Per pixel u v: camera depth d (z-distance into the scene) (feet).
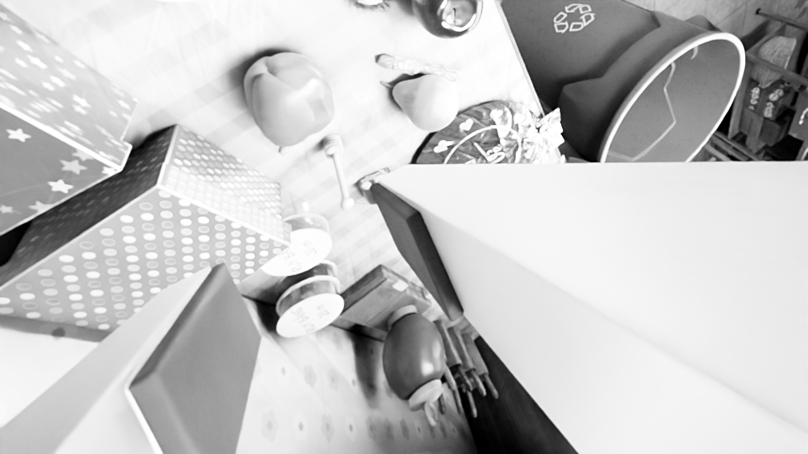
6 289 0.840
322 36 1.221
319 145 1.417
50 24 0.880
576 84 3.503
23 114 0.712
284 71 1.037
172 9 0.984
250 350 0.177
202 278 0.179
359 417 1.762
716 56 3.997
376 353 2.214
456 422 2.560
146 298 1.030
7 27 0.802
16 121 0.708
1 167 0.730
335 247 1.728
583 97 3.413
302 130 1.097
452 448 2.313
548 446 2.495
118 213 0.883
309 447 1.426
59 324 0.987
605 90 3.232
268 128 1.045
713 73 4.179
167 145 1.047
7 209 0.768
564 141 3.836
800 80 7.323
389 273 1.967
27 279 0.852
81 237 0.867
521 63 1.766
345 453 1.559
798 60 12.447
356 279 1.920
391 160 1.642
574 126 3.548
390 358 1.845
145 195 0.895
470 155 1.834
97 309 0.973
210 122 1.173
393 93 1.417
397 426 1.970
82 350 0.996
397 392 1.793
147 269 0.990
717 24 8.308
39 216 1.020
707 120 4.346
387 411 1.973
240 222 1.067
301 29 1.177
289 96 1.034
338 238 1.710
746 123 9.993
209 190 1.037
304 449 1.401
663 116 4.687
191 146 1.109
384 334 2.322
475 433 2.659
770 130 9.464
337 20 1.221
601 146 3.181
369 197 1.571
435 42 1.458
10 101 0.703
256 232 1.109
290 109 1.043
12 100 0.707
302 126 1.090
